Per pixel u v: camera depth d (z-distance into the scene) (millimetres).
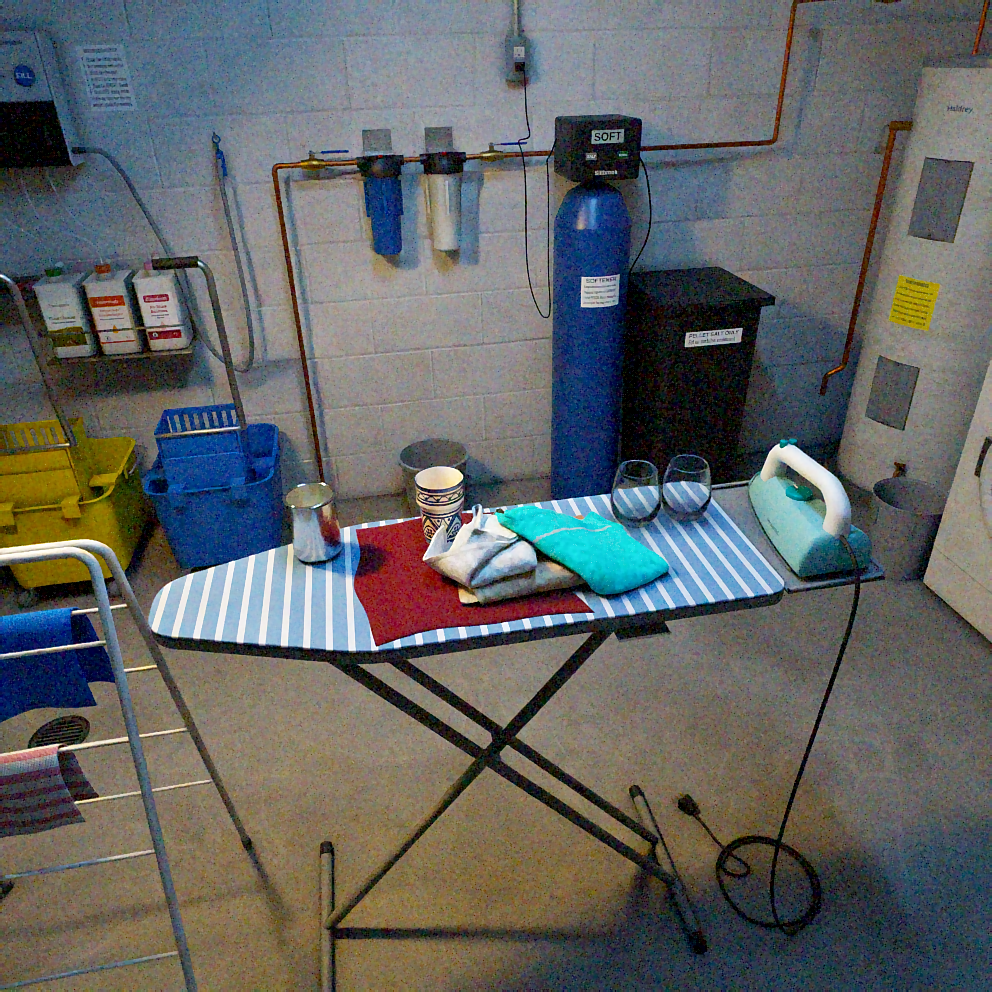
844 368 2975
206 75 2316
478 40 2407
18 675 1165
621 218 2463
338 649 1034
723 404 2716
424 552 1229
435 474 1245
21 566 2430
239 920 1598
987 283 2469
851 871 1661
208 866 1706
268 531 2549
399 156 2445
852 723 2021
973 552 2271
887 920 1567
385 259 2676
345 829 1779
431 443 2978
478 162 2581
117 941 1565
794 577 1168
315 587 1155
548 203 2535
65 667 1161
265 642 1049
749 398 3234
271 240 2576
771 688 2137
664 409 2686
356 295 2717
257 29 2284
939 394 2678
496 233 2705
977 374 2613
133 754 1135
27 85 2132
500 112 2519
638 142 2340
